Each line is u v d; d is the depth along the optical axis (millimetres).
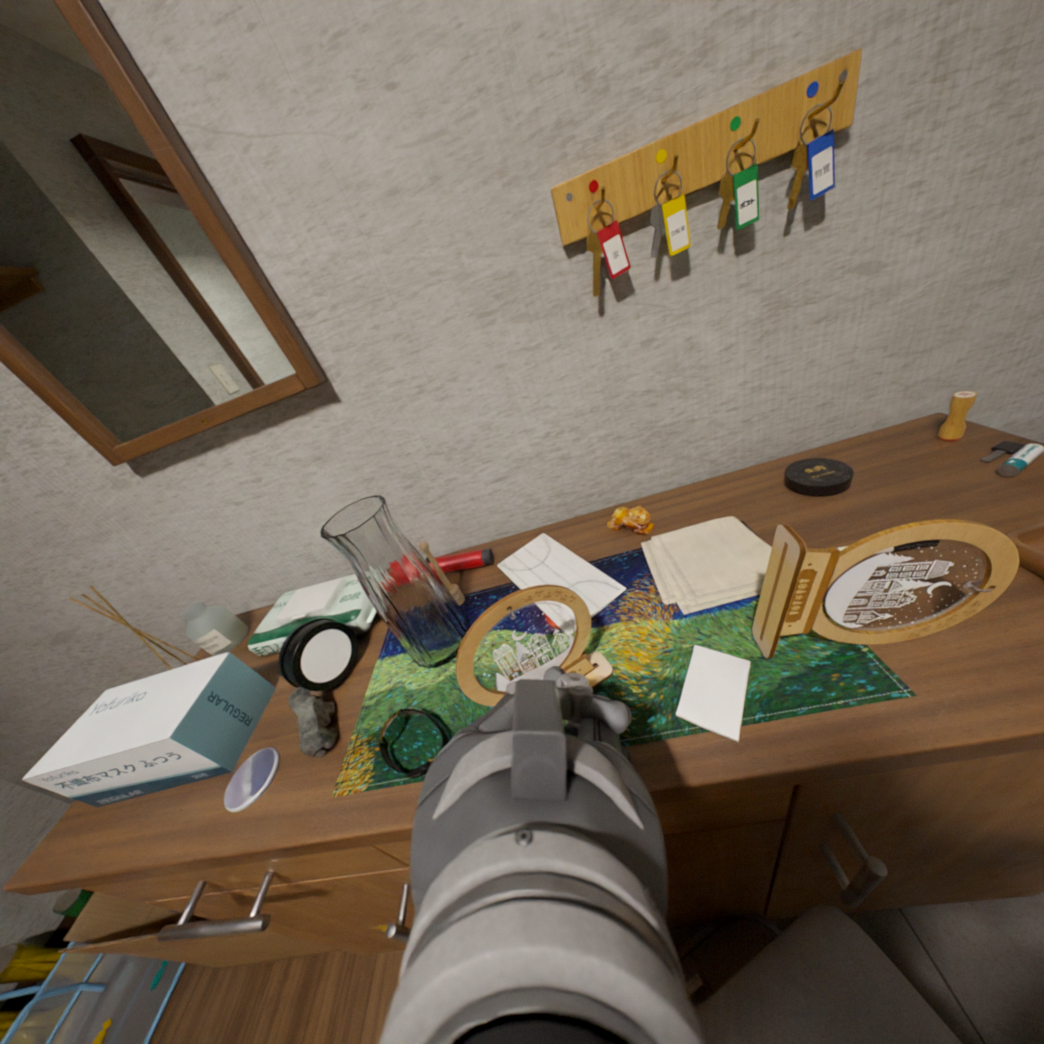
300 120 326
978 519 342
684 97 323
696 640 338
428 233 373
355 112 324
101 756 360
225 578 636
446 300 407
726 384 465
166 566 618
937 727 238
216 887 427
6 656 746
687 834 351
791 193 345
